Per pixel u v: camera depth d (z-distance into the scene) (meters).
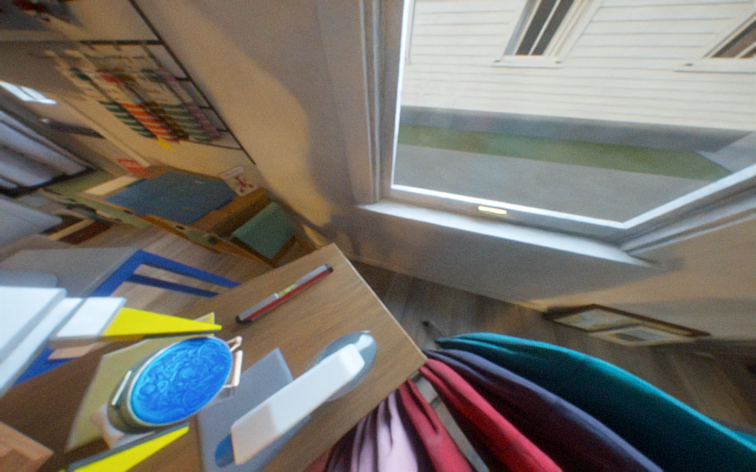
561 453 0.214
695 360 1.037
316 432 0.254
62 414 0.268
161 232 1.741
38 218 0.371
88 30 0.465
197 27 0.398
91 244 1.642
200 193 0.853
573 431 0.155
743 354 0.804
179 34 0.422
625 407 0.175
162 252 1.577
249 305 0.376
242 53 0.416
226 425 0.259
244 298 0.386
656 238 0.507
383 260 1.334
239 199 0.826
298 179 0.777
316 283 0.409
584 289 0.843
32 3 0.395
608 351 1.068
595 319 1.015
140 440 0.074
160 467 0.234
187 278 1.405
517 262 0.818
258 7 0.340
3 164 1.059
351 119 0.459
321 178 0.723
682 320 0.819
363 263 1.492
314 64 0.392
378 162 0.589
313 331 0.342
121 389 0.076
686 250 0.492
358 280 0.414
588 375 0.190
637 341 1.027
